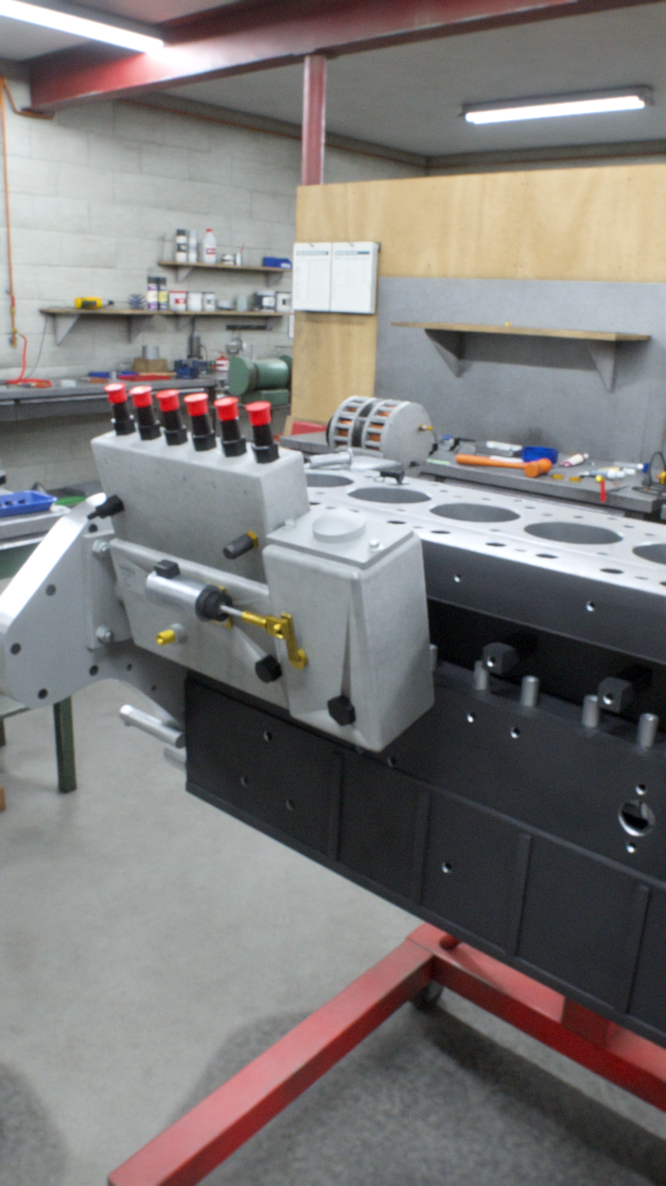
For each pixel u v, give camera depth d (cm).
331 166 717.7
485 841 93.2
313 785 108.7
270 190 675.8
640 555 92.9
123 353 611.3
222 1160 141.8
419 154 798.4
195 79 435.5
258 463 82.4
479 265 349.5
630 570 82.7
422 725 96.2
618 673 84.0
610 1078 159.5
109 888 226.0
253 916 217.9
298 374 422.2
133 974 197.3
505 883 92.6
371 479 120.4
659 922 81.8
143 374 588.7
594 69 485.6
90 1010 186.5
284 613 82.3
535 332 305.6
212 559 90.3
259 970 200.1
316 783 108.3
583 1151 157.9
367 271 378.3
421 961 179.4
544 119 623.2
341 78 532.1
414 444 144.3
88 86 484.9
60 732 262.3
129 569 99.7
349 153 729.7
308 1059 154.8
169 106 593.1
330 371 409.3
